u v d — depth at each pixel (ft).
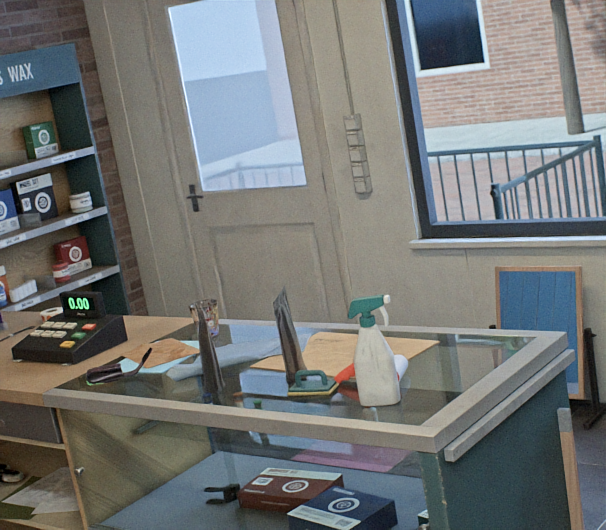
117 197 20.497
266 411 8.691
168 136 19.451
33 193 18.598
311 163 17.793
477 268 16.477
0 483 12.475
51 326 11.702
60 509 11.450
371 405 8.382
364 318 8.264
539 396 8.906
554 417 9.127
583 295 15.555
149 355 10.750
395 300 17.547
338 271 18.081
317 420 8.304
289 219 18.395
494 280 16.359
